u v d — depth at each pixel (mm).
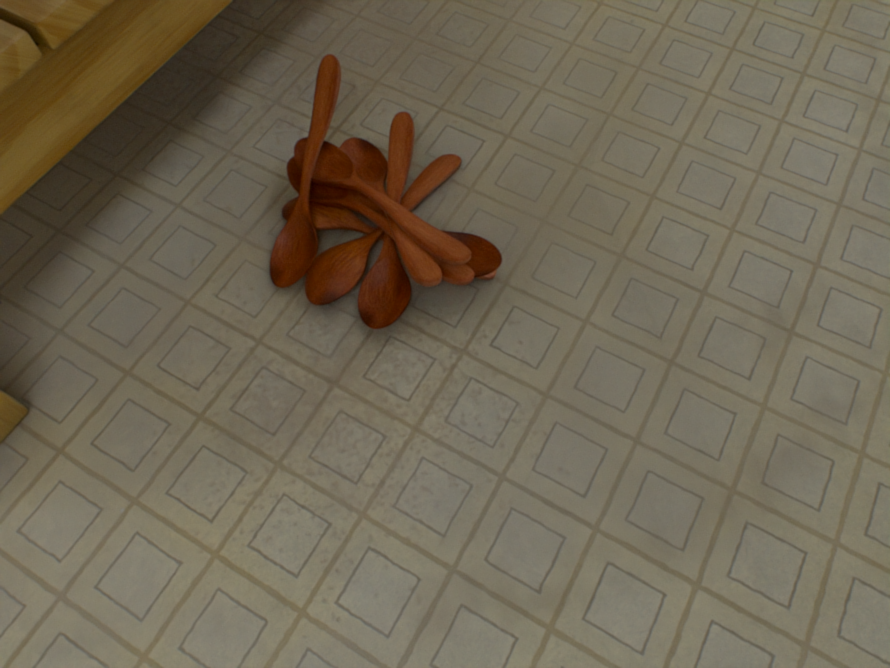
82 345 514
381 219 523
